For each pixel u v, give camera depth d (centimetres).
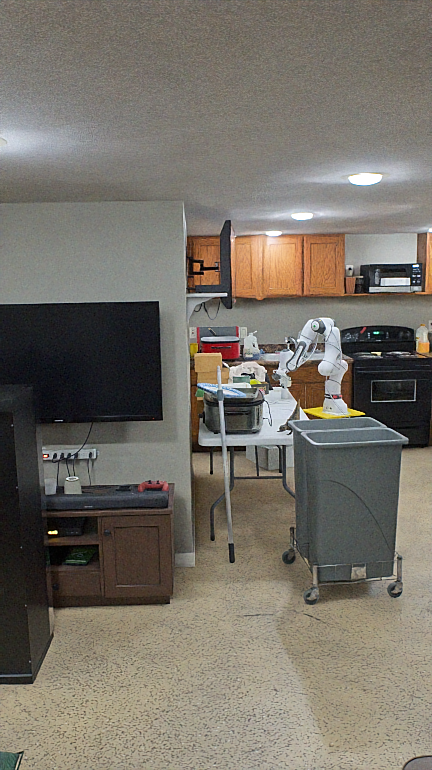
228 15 104.3
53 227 344.2
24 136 187.4
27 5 99.0
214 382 499.9
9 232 344.0
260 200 352.8
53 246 345.9
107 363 337.2
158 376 339.0
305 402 614.2
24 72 130.5
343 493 323.0
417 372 606.3
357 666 278.2
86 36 112.0
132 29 109.3
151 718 247.8
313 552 335.3
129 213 344.1
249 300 658.9
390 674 272.1
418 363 608.3
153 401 341.4
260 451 575.2
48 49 117.9
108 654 290.9
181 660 285.2
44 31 109.4
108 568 325.5
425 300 664.1
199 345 659.7
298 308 661.7
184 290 351.9
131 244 346.9
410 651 288.5
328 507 323.7
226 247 401.4
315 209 405.5
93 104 155.1
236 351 602.7
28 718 249.2
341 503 323.8
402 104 160.8
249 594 343.5
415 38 116.2
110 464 367.4
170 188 299.7
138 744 234.1
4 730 242.8
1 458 255.8
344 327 666.4
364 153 223.9
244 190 311.6
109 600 334.0
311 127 183.5
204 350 602.6
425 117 174.5
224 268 403.7
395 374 606.1
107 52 120.1
